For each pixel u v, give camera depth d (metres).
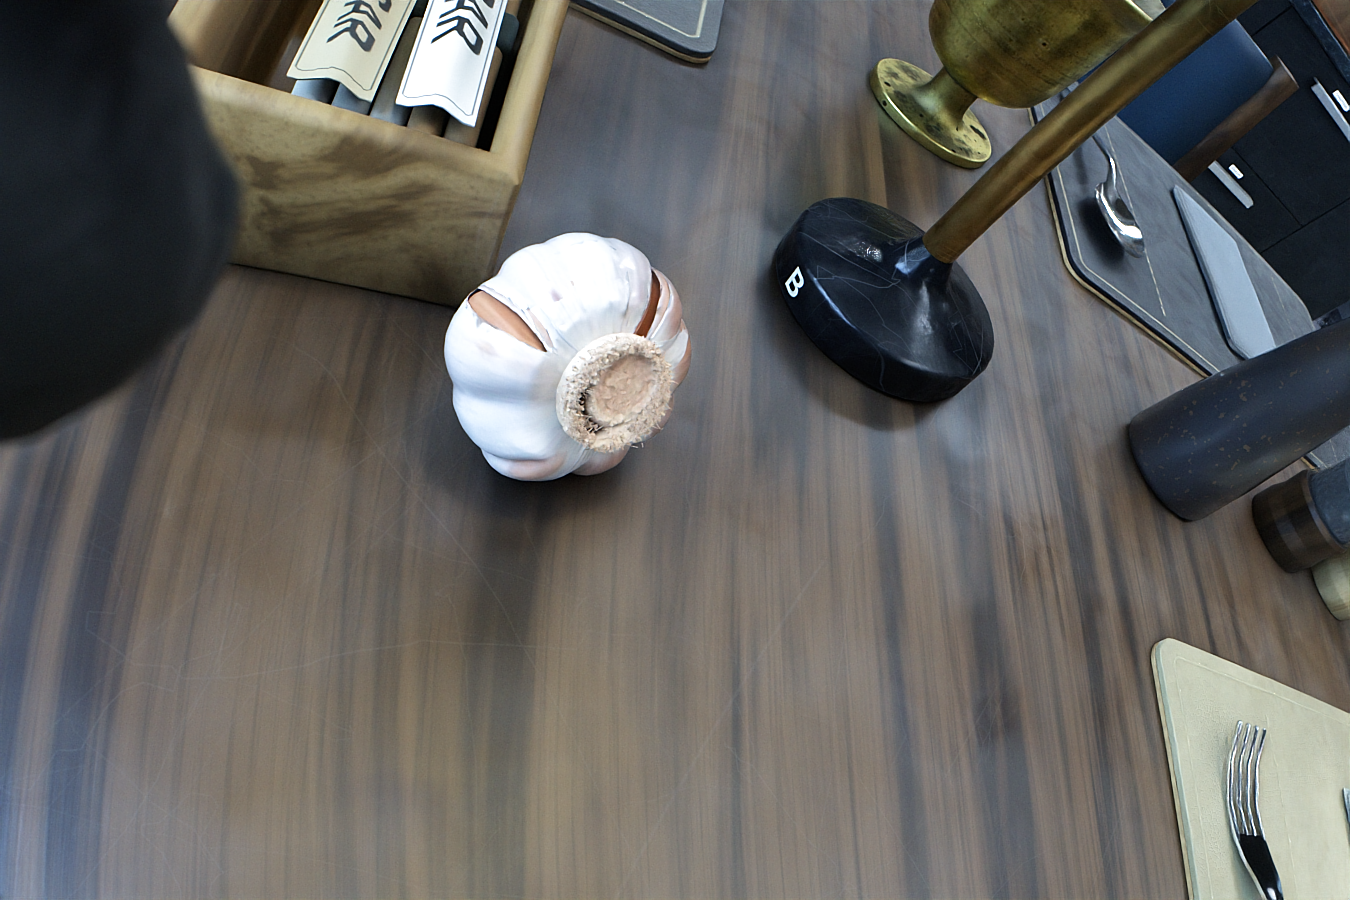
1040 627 0.256
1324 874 0.365
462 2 0.092
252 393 0.103
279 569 0.108
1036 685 0.250
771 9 0.212
